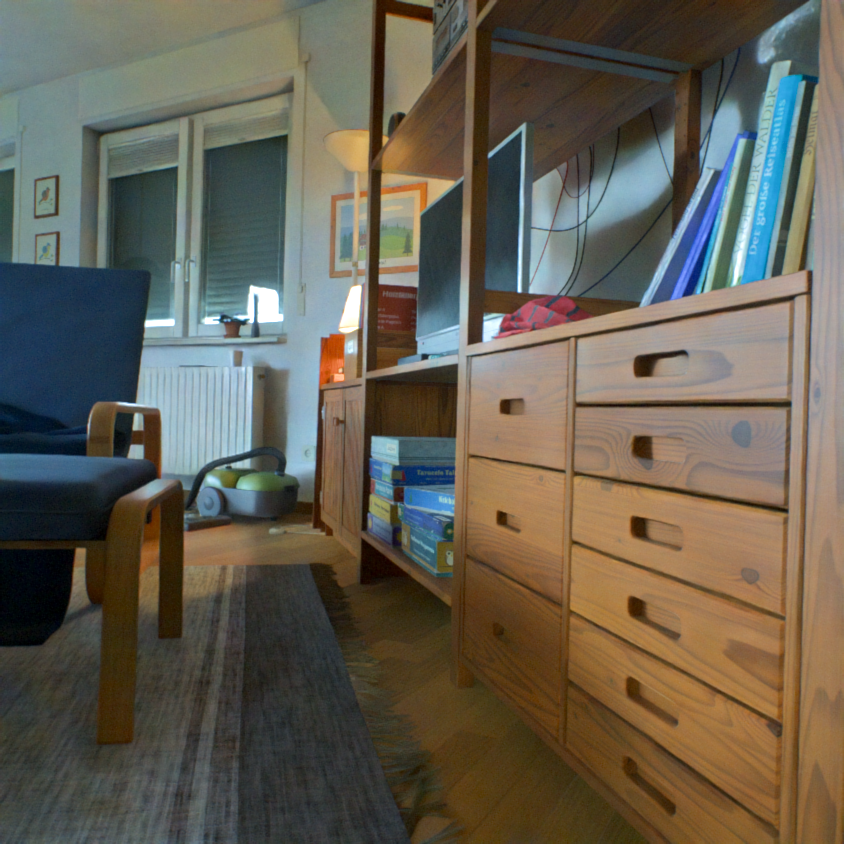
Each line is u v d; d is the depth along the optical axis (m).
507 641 1.201
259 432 3.722
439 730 1.200
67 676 1.377
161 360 4.153
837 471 0.580
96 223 4.594
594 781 0.912
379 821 0.918
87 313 2.462
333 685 1.369
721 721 0.700
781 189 0.920
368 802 0.962
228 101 4.076
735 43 1.405
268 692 1.326
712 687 0.726
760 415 0.661
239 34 3.896
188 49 4.069
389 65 3.469
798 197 0.906
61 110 4.583
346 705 1.277
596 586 0.921
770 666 0.643
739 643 0.679
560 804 0.981
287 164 3.867
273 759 1.073
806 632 0.605
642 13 1.310
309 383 3.668
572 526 0.982
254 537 2.952
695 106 1.518
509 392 1.190
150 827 0.891
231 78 3.919
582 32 1.380
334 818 0.922
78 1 3.712
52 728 1.155
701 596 0.731
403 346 2.243
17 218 4.778
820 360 0.598
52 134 4.621
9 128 4.815
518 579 1.140
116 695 1.108
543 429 1.071
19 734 1.131
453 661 1.406
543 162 2.092
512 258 1.532
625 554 0.861
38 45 4.181
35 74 4.551
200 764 1.052
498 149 1.622
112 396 2.359
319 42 3.661
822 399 0.595
